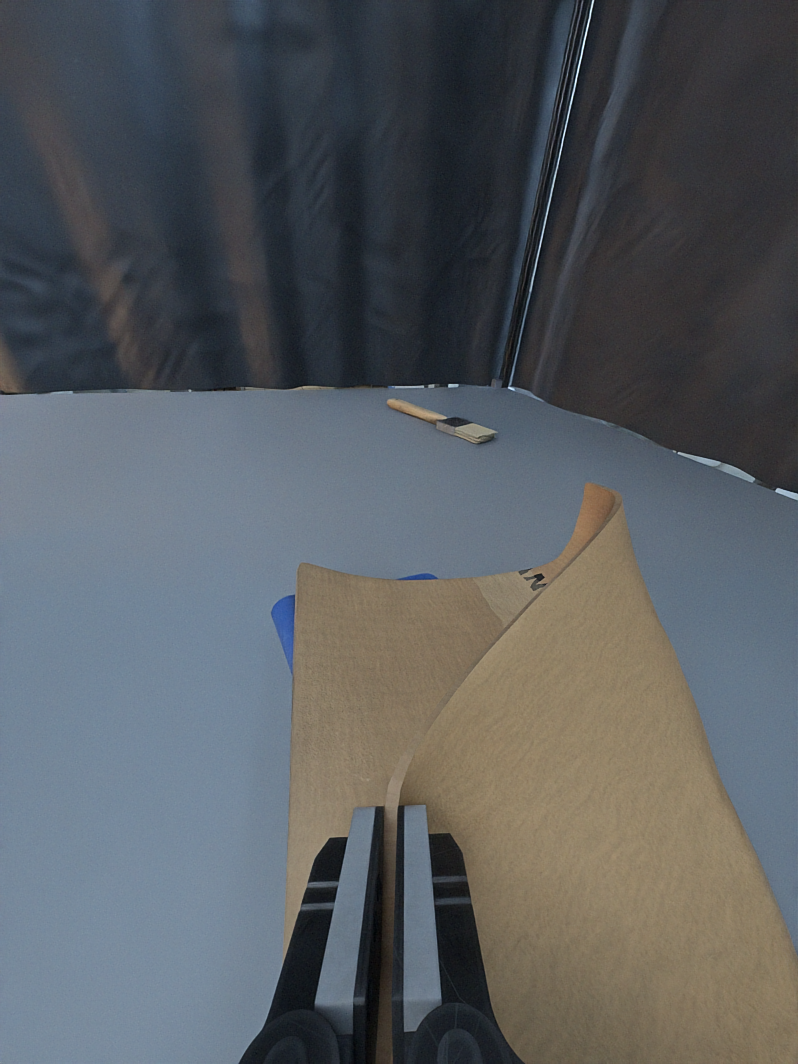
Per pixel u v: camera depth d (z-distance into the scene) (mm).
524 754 102
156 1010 95
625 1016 76
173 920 108
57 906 109
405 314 698
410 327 714
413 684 160
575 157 620
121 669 175
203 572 238
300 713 130
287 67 477
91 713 157
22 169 440
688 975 80
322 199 557
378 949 63
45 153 439
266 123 492
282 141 514
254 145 491
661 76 468
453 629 199
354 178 568
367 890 59
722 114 429
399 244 631
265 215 534
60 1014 93
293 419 526
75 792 133
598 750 106
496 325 771
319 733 126
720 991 78
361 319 689
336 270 613
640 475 439
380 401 652
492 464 434
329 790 112
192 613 208
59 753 143
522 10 529
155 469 359
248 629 201
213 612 210
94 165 452
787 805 146
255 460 395
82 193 463
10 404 493
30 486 314
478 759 98
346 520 304
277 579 237
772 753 164
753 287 419
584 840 94
